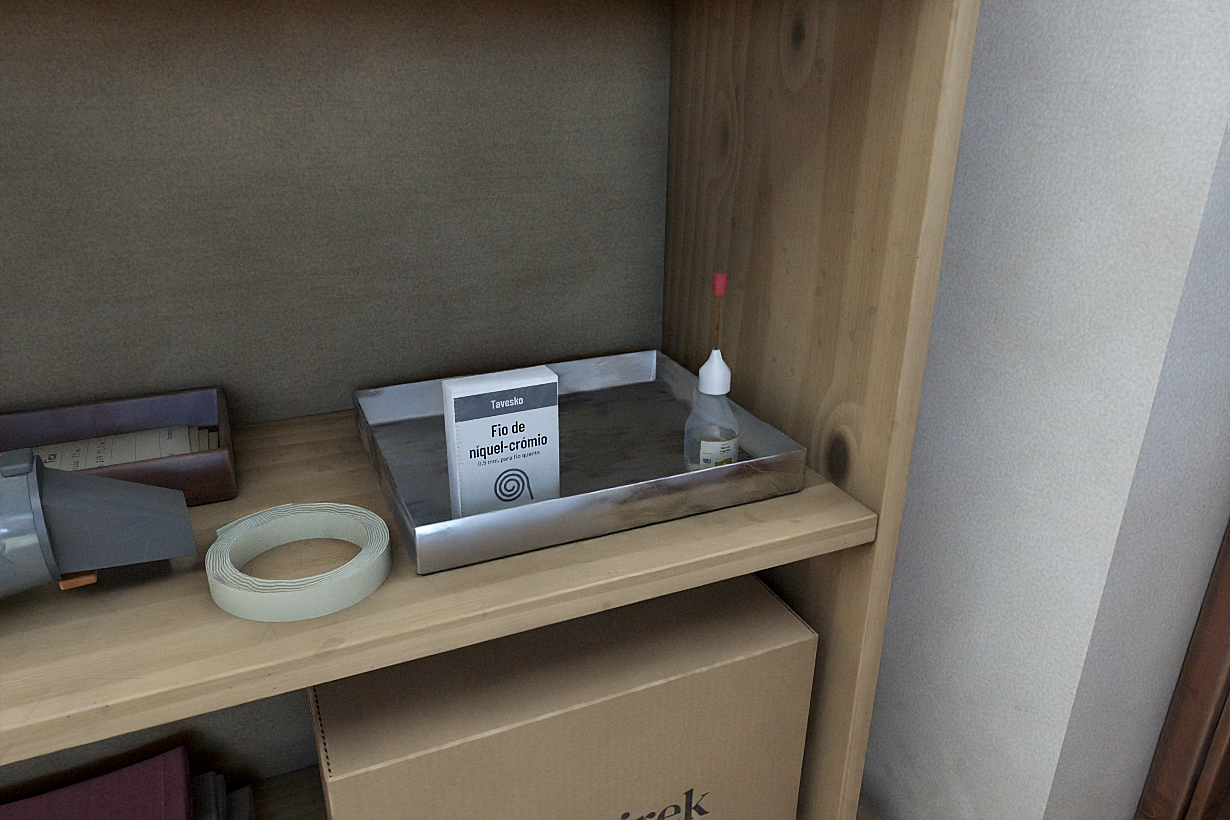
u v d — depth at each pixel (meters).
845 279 0.600
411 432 0.718
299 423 0.741
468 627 0.498
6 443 0.660
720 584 0.718
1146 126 0.575
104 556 0.487
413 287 0.756
